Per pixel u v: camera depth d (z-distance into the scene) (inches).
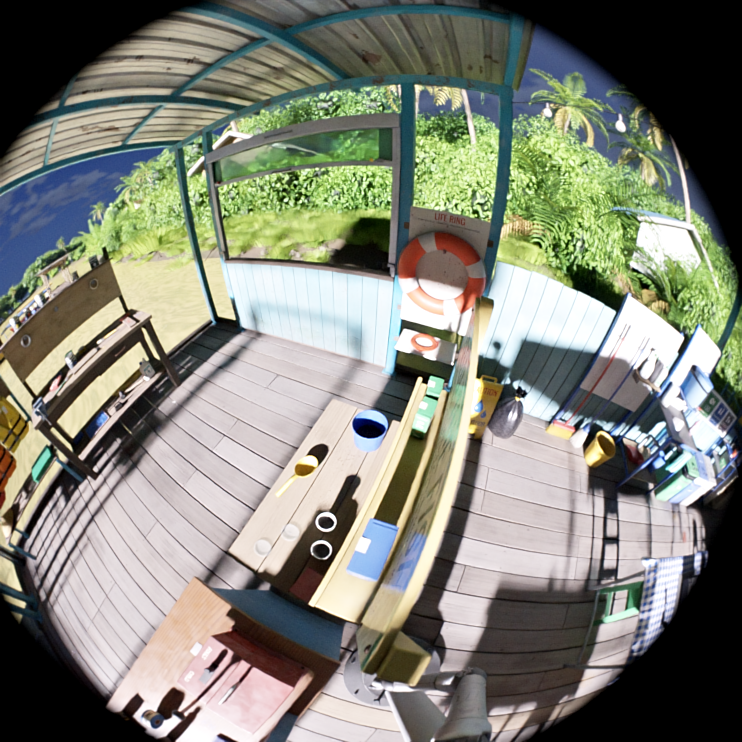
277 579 24.16
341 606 14.38
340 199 253.38
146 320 68.70
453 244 51.73
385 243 212.84
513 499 56.62
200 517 55.49
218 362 102.14
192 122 49.07
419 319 74.55
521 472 62.38
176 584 40.03
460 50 13.76
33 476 33.91
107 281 61.53
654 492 38.75
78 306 52.95
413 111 34.40
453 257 57.39
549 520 49.24
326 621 36.56
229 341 112.87
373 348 91.05
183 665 10.88
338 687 24.37
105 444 68.83
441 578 44.40
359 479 34.80
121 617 26.18
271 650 15.30
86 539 40.20
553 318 53.96
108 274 60.82
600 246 128.94
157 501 56.83
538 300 53.69
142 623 27.75
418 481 22.50
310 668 14.01
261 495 61.99
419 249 56.63
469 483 62.30
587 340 50.98
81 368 50.58
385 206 259.58
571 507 49.95
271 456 70.92
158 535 49.19
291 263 80.53
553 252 176.18
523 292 54.87
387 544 13.55
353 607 14.29
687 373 25.15
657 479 39.69
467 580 42.75
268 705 7.20
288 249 247.07
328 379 93.32
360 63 26.84
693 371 21.69
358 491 33.46
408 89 29.78
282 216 290.84
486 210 182.29
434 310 65.83
